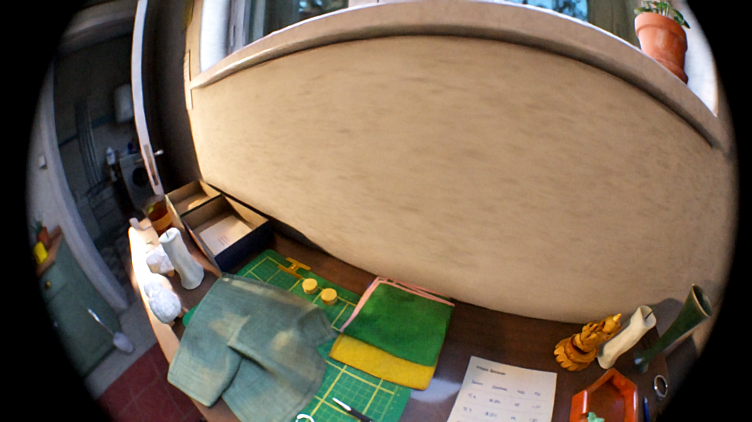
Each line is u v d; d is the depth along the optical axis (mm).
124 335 368
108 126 1165
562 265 202
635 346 105
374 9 155
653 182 103
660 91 57
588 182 156
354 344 219
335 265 369
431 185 244
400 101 218
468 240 252
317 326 250
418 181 250
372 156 263
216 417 90
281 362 189
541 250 210
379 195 283
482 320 262
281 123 310
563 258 198
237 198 506
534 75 146
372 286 321
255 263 346
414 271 316
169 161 974
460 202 237
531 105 160
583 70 117
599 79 110
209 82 362
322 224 366
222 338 195
